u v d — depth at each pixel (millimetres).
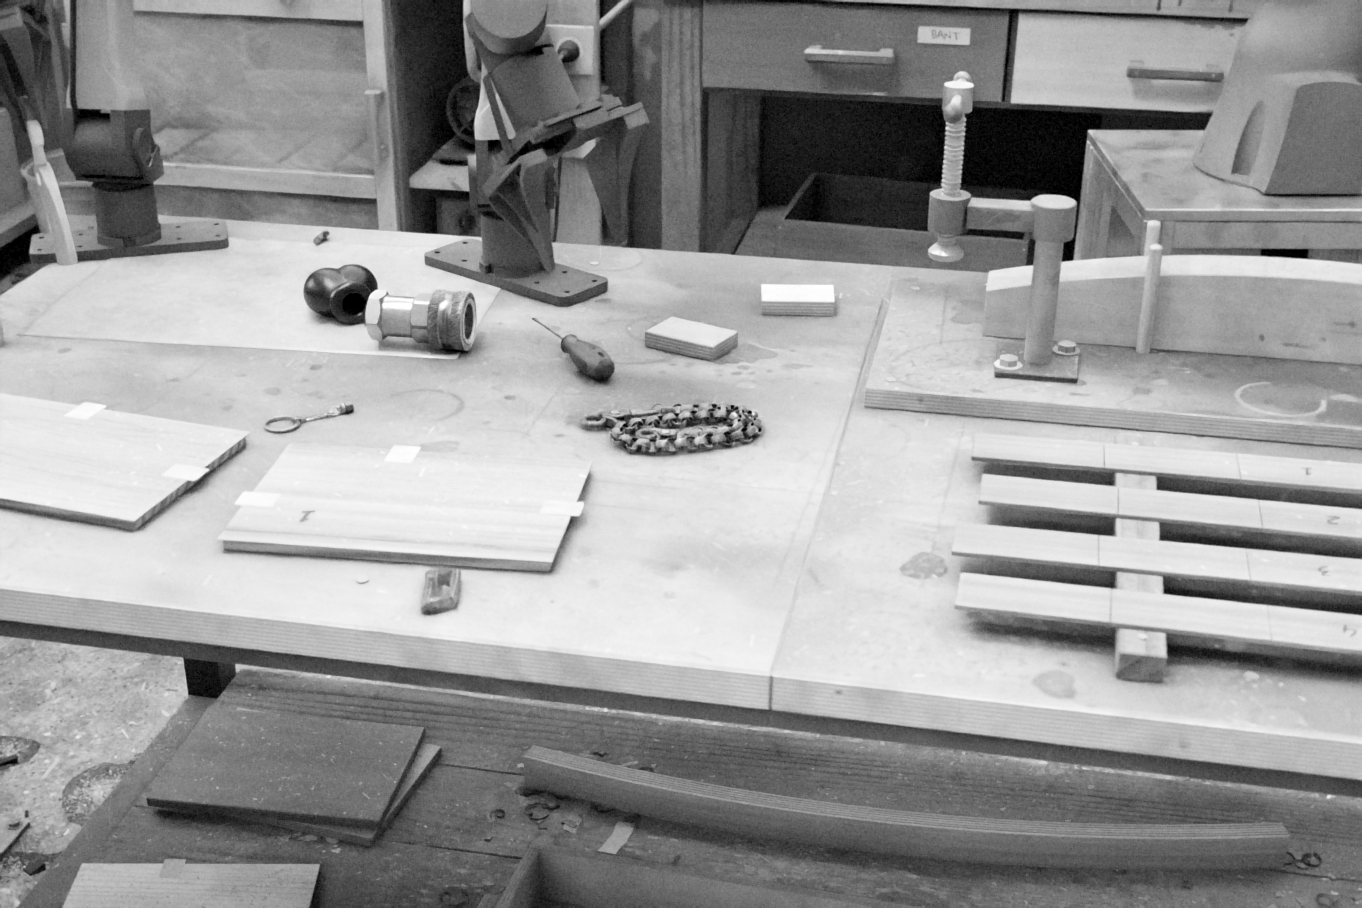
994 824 1884
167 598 1260
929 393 1528
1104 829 1876
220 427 1513
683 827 1949
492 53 1419
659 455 1463
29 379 1604
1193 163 2543
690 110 3152
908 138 3892
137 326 1715
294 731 2070
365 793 1964
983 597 1210
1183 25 2905
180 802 1954
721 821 1937
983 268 3297
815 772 2038
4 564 1304
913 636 1213
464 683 1278
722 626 1225
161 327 1713
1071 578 1282
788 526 1353
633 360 1640
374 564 1303
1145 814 1968
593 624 1227
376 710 2151
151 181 1863
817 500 1391
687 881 1770
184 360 1642
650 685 1197
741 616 1236
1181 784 2016
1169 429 1496
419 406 1549
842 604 1251
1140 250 2388
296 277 1834
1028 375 1549
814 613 1240
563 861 1801
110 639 1329
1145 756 1187
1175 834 1868
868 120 3893
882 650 1197
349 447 1452
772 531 1346
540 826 1949
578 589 1270
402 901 1841
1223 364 1580
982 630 1219
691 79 3126
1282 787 1176
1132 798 1994
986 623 1228
